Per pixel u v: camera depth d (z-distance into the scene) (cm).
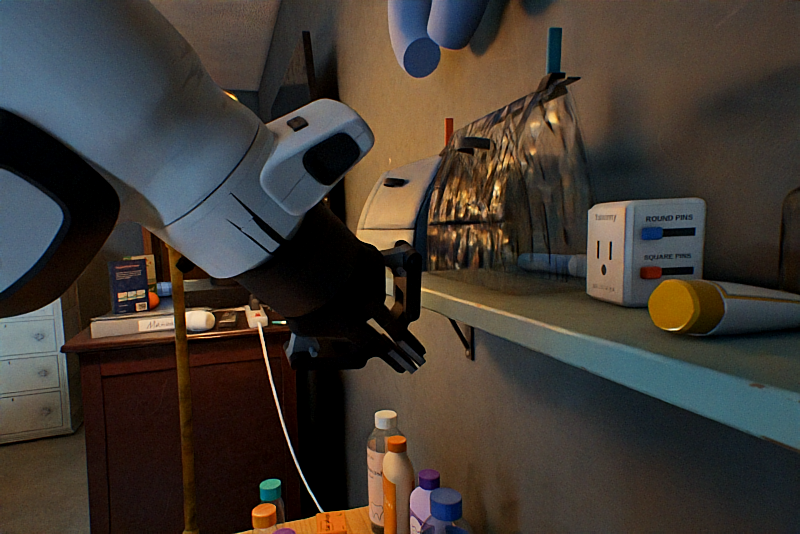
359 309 36.7
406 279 36.9
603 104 54.4
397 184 73.1
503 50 71.8
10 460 310.8
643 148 49.8
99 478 143.0
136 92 23.0
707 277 44.3
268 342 151.3
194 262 29.9
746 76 40.8
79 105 22.4
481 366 82.9
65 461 304.3
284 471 157.3
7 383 330.8
